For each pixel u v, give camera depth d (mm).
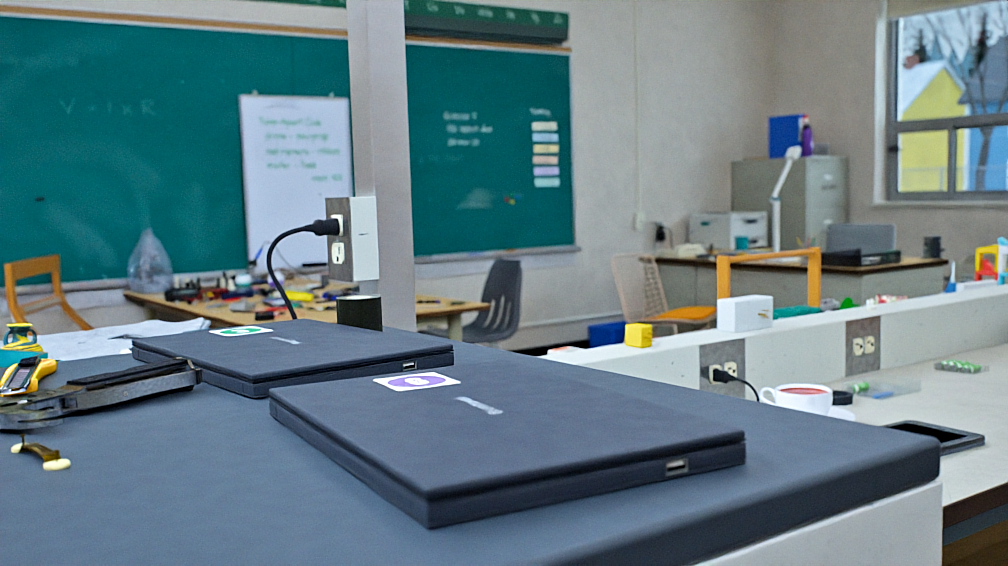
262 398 783
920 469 591
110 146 4617
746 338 1783
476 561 425
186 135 4818
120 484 557
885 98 6723
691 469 539
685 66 6777
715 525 488
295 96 5132
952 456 1395
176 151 4796
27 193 4424
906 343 2080
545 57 6059
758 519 507
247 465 589
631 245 6598
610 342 6165
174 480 562
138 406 768
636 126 6550
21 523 495
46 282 4496
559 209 6204
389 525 475
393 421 601
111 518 498
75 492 545
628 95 6491
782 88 7287
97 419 726
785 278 4945
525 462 502
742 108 7140
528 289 6120
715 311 5085
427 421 598
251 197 5015
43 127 4444
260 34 5000
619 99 6448
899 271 4735
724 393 1758
